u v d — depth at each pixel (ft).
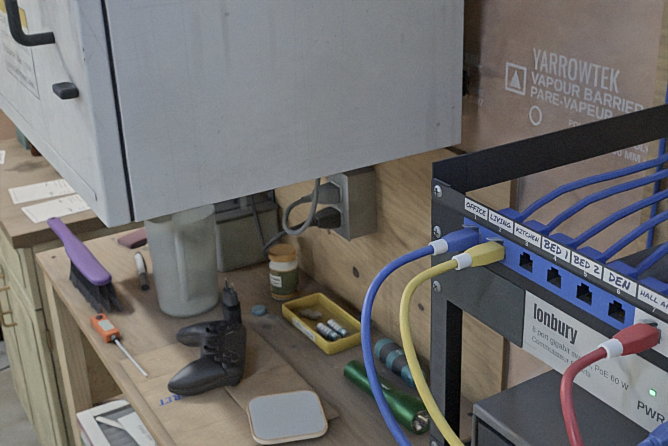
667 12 2.624
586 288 1.765
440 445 2.356
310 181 4.962
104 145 2.747
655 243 2.874
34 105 3.416
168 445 3.855
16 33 2.803
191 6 2.741
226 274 5.316
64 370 5.906
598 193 2.048
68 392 5.980
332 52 3.049
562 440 2.064
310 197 4.266
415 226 4.125
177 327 4.769
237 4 2.815
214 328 4.353
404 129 3.315
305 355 4.473
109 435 5.565
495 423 2.146
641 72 2.871
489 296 2.010
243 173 3.029
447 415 2.408
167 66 2.766
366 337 1.784
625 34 2.870
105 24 2.632
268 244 4.370
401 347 4.509
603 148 2.371
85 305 5.027
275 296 4.993
